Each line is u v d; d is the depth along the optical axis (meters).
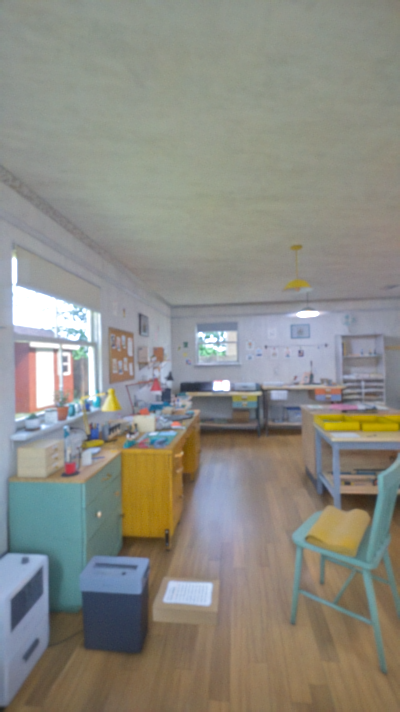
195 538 2.552
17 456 1.870
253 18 1.059
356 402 5.939
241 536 2.566
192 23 1.071
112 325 3.519
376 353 6.160
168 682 1.417
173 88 1.325
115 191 2.120
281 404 6.395
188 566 2.209
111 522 2.168
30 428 1.992
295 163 1.857
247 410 6.238
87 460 2.054
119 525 2.309
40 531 1.828
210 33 1.105
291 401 6.374
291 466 4.184
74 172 1.897
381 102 1.423
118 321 3.702
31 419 2.018
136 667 1.490
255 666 1.482
